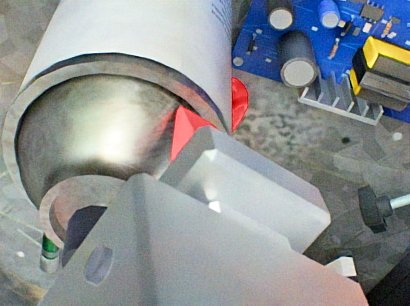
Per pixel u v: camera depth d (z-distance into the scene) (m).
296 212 0.124
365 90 0.326
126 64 0.165
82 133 0.163
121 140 0.162
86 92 0.166
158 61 0.171
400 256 0.446
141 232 0.094
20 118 0.178
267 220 0.124
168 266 0.090
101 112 0.163
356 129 0.377
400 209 0.417
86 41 0.175
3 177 0.410
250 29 0.330
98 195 0.166
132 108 0.164
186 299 0.086
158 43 0.177
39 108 0.172
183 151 0.125
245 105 0.354
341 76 0.345
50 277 0.472
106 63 0.165
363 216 0.396
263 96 0.365
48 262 0.440
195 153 0.119
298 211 0.124
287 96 0.364
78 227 0.157
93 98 0.164
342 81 0.347
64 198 0.167
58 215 0.171
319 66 0.342
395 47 0.327
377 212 0.392
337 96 0.325
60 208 0.169
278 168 0.129
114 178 0.158
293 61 0.310
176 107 0.171
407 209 0.416
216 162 0.116
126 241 0.096
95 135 0.162
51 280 0.474
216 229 0.108
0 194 0.420
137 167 0.163
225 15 0.228
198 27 0.199
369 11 0.318
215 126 0.172
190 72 0.176
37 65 0.179
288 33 0.328
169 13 0.194
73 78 0.170
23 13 0.335
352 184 0.404
